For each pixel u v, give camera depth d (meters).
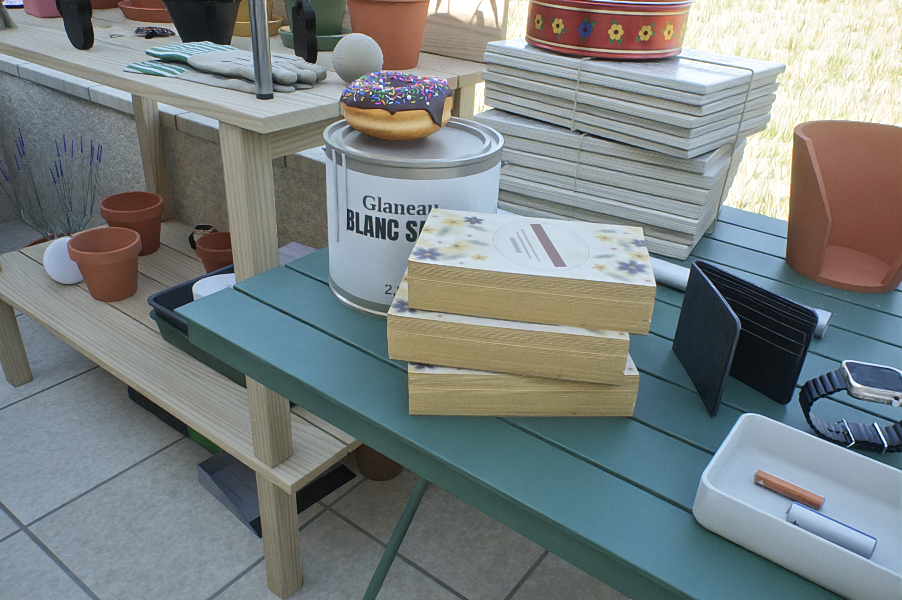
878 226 0.837
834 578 0.411
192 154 1.804
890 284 0.772
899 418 0.574
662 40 0.803
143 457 1.533
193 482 1.474
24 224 2.570
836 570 0.409
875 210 0.838
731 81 0.749
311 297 0.703
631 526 0.457
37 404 1.674
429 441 0.520
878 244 0.838
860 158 0.836
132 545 1.324
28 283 1.568
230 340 0.627
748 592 0.416
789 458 0.507
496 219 0.586
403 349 0.531
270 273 0.745
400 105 0.625
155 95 0.910
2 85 2.317
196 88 0.905
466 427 0.536
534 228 0.573
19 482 1.451
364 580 1.279
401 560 1.323
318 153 1.546
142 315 1.472
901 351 0.667
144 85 0.917
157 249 1.743
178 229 1.865
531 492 0.479
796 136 0.765
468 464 0.500
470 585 1.281
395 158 0.610
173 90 0.889
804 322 0.549
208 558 1.306
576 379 0.526
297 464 1.102
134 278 1.528
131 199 1.748
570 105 0.830
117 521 1.373
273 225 0.929
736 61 0.844
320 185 1.550
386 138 0.646
